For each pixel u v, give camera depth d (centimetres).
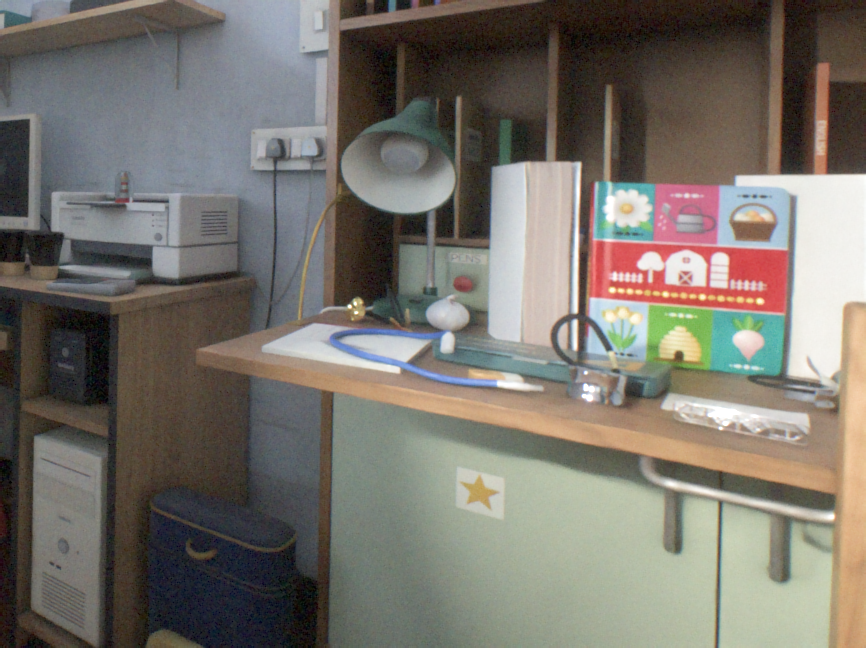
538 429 59.9
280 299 150.9
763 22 101.8
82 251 157.9
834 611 47.0
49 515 135.8
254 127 160.4
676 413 60.5
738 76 105.2
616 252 79.7
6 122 189.9
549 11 101.1
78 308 122.8
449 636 103.2
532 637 96.3
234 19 164.1
